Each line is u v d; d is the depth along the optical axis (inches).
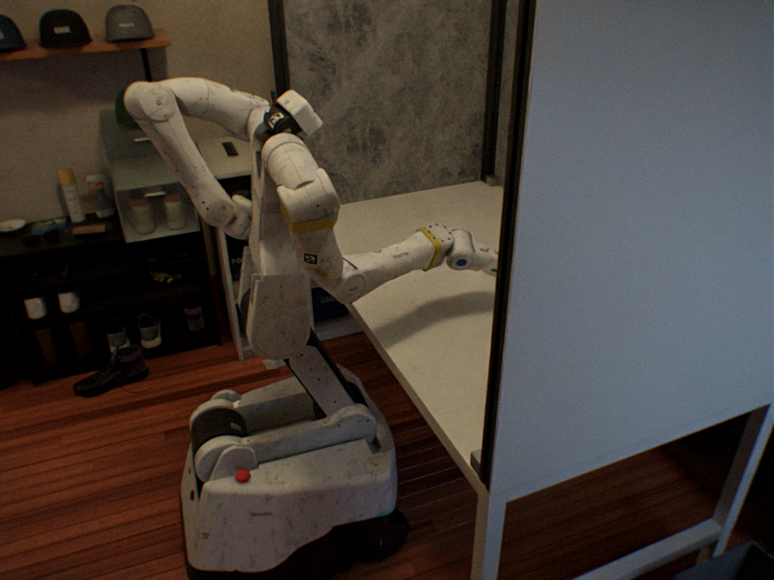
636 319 45.71
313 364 68.72
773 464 72.23
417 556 77.56
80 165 104.49
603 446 51.59
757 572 66.23
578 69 34.04
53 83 97.54
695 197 42.23
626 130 37.27
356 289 59.32
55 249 96.63
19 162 100.94
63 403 102.09
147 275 112.42
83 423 98.07
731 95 39.26
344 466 70.03
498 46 92.81
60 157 102.81
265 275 60.34
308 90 86.25
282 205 53.00
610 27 33.60
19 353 104.17
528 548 78.19
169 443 94.26
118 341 107.61
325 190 50.80
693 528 69.82
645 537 79.26
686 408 53.88
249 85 108.31
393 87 90.77
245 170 95.69
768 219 46.39
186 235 110.33
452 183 102.12
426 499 84.91
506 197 37.86
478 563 54.74
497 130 98.97
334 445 73.46
